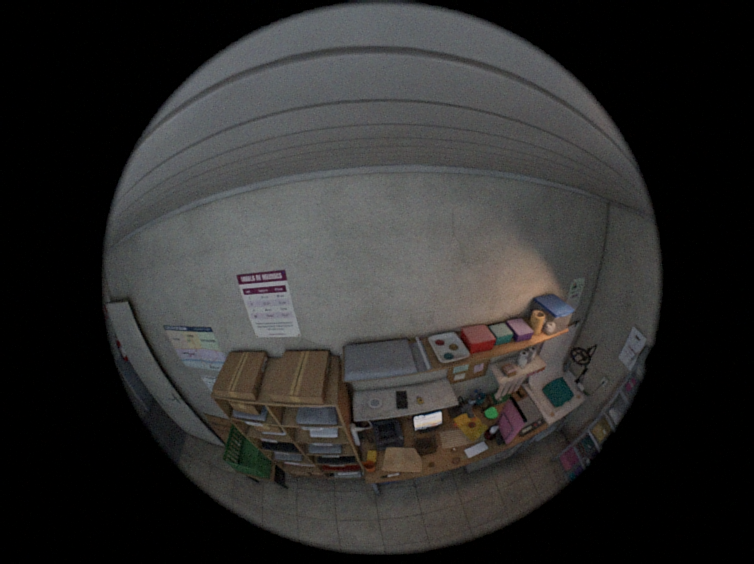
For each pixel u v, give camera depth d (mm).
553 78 61
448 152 532
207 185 511
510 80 92
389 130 300
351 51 77
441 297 1264
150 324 1096
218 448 1615
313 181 947
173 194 402
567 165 379
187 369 1303
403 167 944
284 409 1167
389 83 130
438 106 183
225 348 1247
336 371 1203
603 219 1201
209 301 1103
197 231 936
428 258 1162
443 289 1245
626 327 1008
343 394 1236
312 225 1028
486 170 973
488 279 1258
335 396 1033
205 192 675
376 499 1369
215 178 441
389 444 1292
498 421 1381
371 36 61
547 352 1649
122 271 871
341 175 951
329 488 1474
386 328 1303
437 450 1308
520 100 123
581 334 1659
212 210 912
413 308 1270
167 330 1137
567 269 1327
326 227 1040
